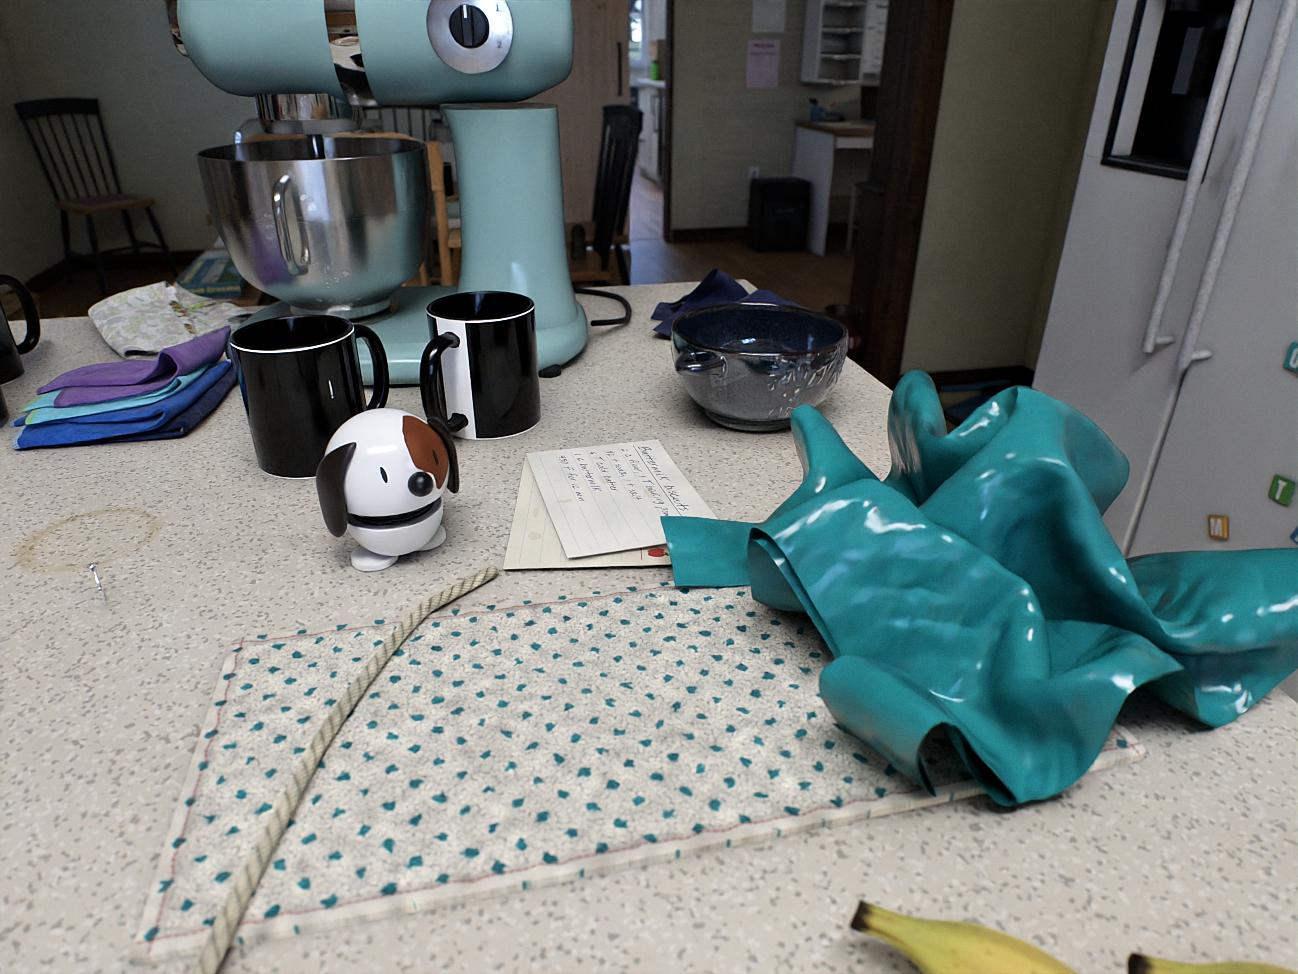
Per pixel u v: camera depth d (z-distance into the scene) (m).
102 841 0.319
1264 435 1.386
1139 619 0.366
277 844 0.315
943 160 2.818
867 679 0.318
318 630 0.431
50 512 0.546
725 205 5.653
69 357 0.821
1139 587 0.430
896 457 0.517
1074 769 0.333
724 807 0.332
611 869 0.310
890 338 3.062
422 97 0.722
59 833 0.322
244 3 0.656
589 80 5.039
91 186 4.784
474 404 0.635
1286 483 1.348
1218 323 1.452
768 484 0.586
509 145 0.724
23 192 4.450
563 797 0.336
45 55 4.455
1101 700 0.322
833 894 0.302
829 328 0.691
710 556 0.476
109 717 0.379
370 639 0.425
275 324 0.608
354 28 0.664
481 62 0.683
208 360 0.728
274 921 0.287
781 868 0.312
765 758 0.355
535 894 0.302
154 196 4.880
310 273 0.724
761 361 0.607
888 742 0.309
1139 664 0.325
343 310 0.784
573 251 3.173
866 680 0.318
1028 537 0.405
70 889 0.301
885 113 3.128
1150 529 1.651
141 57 4.558
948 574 0.371
